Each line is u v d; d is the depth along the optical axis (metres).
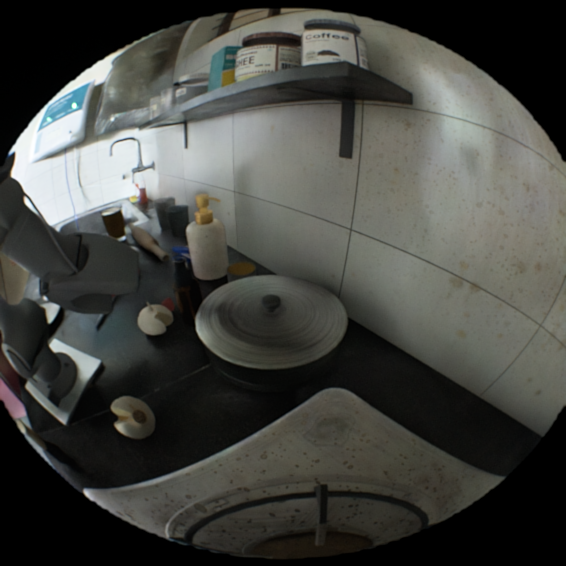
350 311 0.430
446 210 0.241
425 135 0.212
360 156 0.291
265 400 0.297
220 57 0.229
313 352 0.286
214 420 0.267
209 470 0.143
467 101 0.140
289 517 0.106
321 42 0.136
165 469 0.195
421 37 0.071
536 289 0.177
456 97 0.148
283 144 0.376
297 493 0.121
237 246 0.631
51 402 0.203
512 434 0.181
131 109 0.522
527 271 0.183
